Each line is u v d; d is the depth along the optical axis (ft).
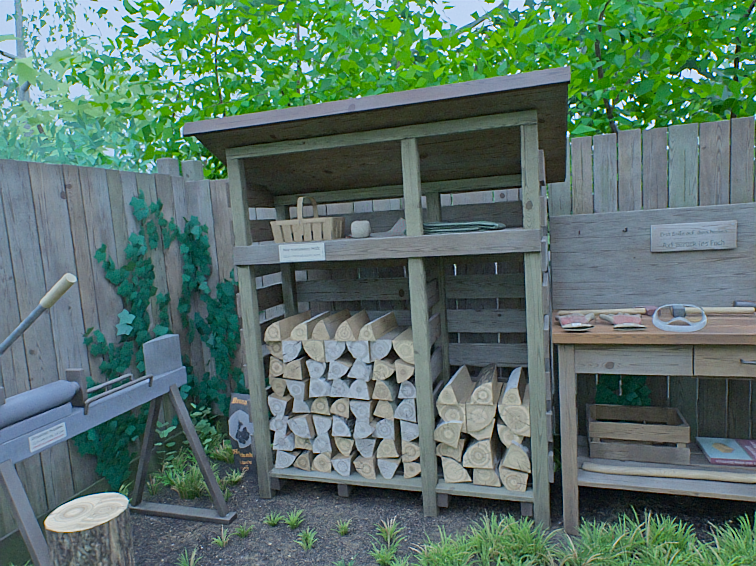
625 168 7.814
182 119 12.010
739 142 7.351
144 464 7.969
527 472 7.098
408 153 6.819
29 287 7.159
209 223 10.133
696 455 7.163
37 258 7.279
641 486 6.473
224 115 12.890
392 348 7.692
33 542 5.306
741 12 8.252
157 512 7.936
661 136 7.619
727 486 6.352
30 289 7.171
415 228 6.922
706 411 7.918
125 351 8.529
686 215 7.221
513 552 6.163
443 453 7.464
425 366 7.133
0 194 6.859
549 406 6.972
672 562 5.998
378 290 8.728
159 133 11.549
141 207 8.908
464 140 7.063
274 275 9.847
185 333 10.093
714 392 7.852
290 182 8.508
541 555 6.275
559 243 7.765
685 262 7.300
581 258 7.700
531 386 6.732
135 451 8.839
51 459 7.404
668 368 6.202
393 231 8.469
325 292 9.029
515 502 7.651
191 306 10.278
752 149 7.317
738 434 7.835
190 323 10.237
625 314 6.909
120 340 8.457
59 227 7.615
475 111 6.480
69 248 7.760
